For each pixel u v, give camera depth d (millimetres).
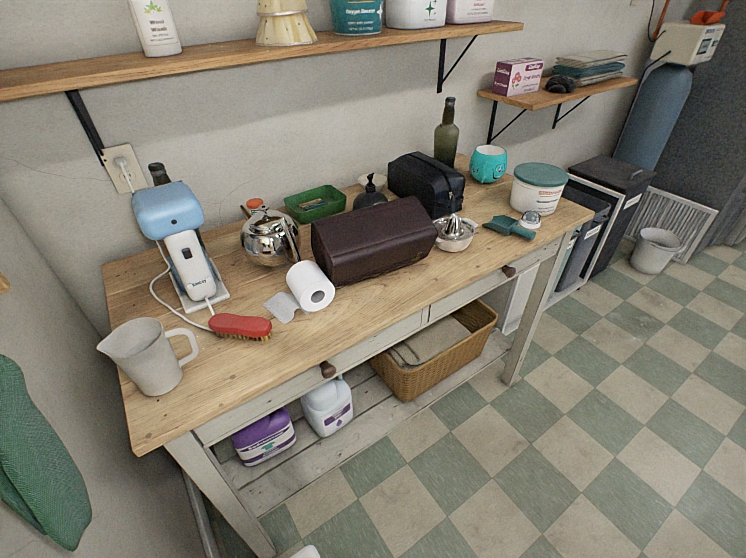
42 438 371
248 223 895
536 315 1398
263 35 791
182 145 944
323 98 1090
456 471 1409
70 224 892
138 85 826
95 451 706
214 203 1072
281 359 717
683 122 2159
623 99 2076
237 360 716
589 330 1941
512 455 1450
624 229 2124
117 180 897
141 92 836
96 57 753
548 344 1876
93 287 1001
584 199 1941
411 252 858
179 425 614
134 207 691
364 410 1374
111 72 624
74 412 692
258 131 1034
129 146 874
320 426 1242
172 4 784
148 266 954
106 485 686
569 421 1554
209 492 809
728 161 2052
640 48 1901
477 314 1536
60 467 382
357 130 1213
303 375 784
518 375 1737
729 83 1923
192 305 817
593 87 1437
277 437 1188
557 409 1598
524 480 1377
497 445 1483
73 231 904
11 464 323
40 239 872
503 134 1641
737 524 1236
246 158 1056
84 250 940
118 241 977
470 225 991
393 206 854
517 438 1503
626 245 2529
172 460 1252
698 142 2135
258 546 1098
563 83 1352
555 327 1964
